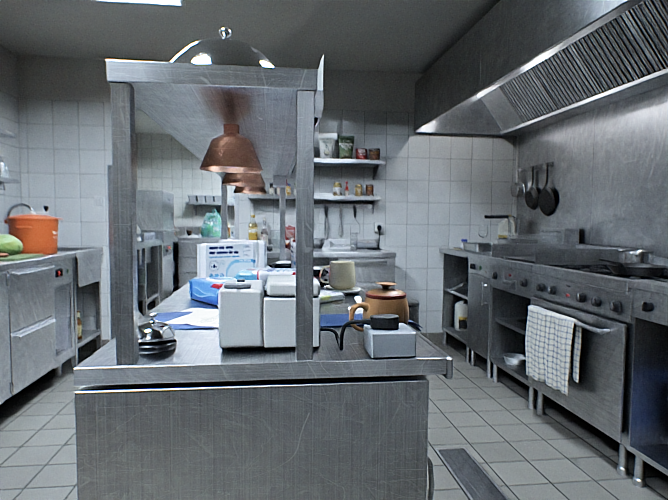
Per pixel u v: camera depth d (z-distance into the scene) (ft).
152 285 20.288
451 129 14.798
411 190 14.907
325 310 4.444
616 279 7.297
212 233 23.996
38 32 11.698
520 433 8.823
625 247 10.352
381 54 13.043
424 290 15.159
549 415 9.657
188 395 2.754
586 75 10.483
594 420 7.780
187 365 2.743
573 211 12.349
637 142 10.188
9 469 7.411
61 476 7.223
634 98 10.272
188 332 3.535
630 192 10.386
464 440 8.523
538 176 13.968
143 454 2.744
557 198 13.040
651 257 8.926
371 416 2.894
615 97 10.435
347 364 2.856
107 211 13.862
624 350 7.145
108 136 13.738
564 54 10.641
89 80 13.583
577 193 12.187
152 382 2.725
